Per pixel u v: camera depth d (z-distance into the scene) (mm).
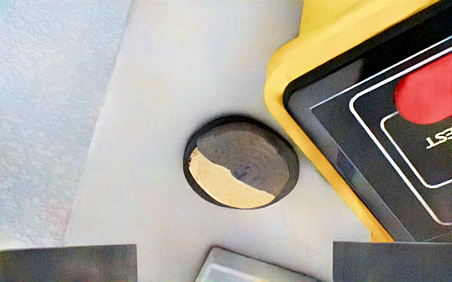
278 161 245
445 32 136
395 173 161
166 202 276
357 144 157
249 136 238
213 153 245
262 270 288
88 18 626
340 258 156
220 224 281
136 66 234
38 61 557
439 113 145
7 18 584
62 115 520
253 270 286
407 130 152
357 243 142
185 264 300
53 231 438
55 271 113
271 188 255
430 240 174
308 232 278
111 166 266
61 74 555
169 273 306
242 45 224
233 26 220
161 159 261
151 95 241
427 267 109
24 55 556
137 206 280
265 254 290
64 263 116
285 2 212
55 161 483
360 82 145
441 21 134
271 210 272
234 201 262
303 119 154
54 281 112
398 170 160
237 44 224
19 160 472
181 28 222
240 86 235
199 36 223
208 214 278
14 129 492
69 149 496
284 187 258
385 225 173
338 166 161
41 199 454
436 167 158
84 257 126
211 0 214
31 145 486
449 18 134
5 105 507
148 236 291
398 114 150
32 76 541
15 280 99
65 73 557
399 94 144
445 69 138
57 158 486
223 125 240
